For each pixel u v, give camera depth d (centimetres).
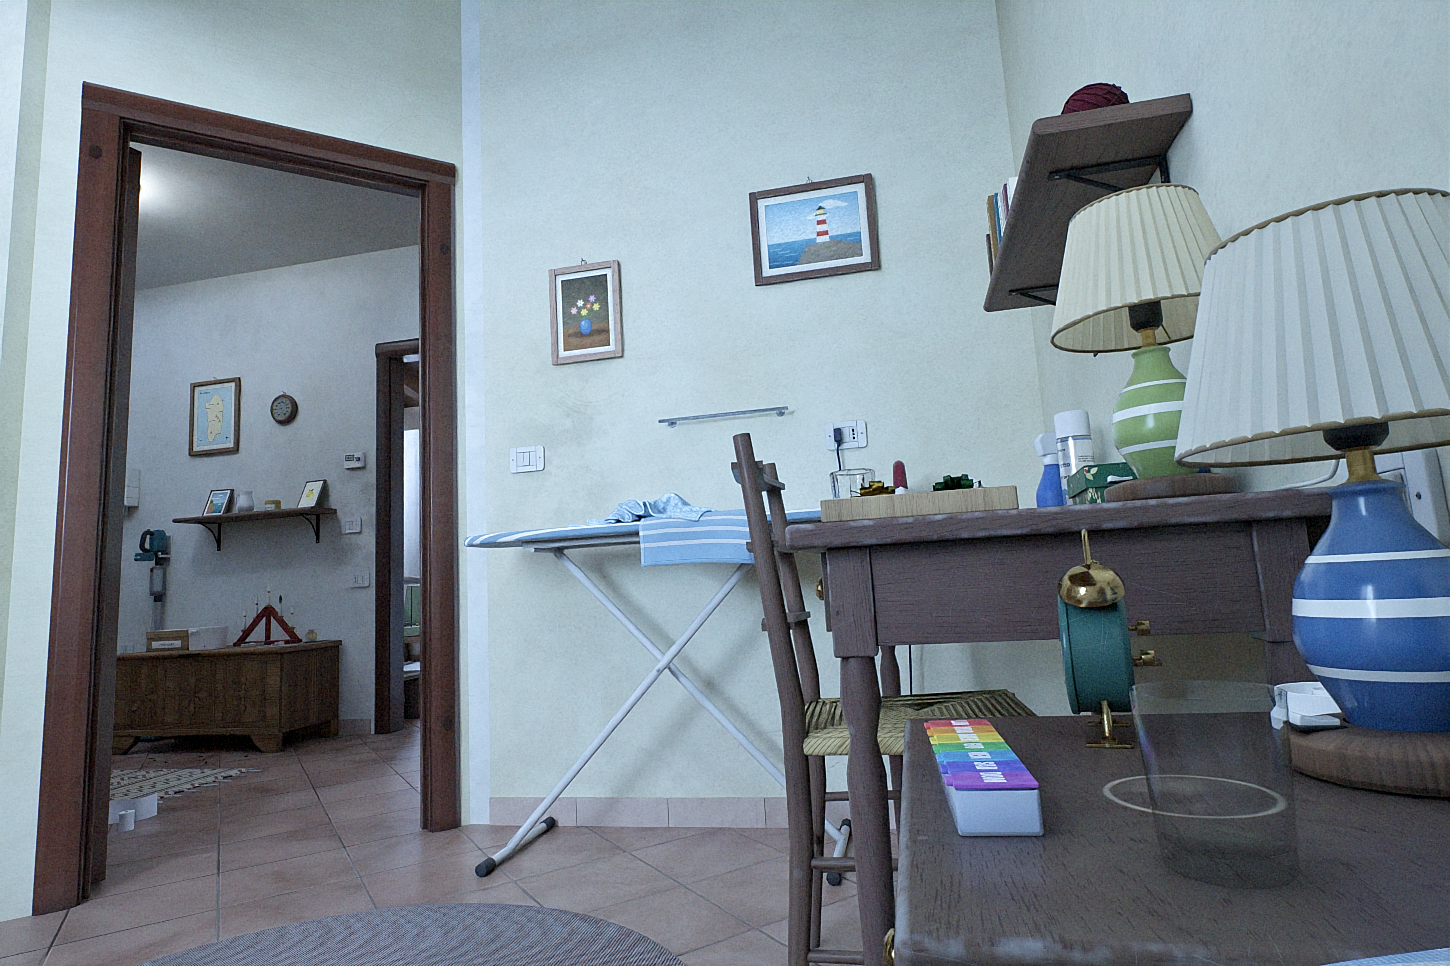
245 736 440.2
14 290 208.0
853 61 249.5
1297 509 73.4
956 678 220.0
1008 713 132.1
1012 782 40.8
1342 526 48.8
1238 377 48.0
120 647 462.8
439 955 155.7
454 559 254.1
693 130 258.8
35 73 218.1
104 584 211.2
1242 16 85.1
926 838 40.7
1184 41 101.2
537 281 264.6
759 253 246.0
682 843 216.0
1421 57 58.2
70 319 211.6
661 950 152.4
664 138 260.8
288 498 454.6
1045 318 207.6
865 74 248.1
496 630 252.2
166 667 405.1
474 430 262.9
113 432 217.2
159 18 234.1
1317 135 72.8
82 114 219.9
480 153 275.8
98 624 209.3
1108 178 116.8
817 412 238.1
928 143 240.9
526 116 273.6
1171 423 82.7
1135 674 151.1
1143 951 28.1
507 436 259.9
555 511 252.8
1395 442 56.3
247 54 245.3
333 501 447.7
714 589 238.3
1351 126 67.5
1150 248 82.1
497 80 278.0
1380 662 45.0
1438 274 43.4
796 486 236.7
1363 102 65.6
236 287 481.6
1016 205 124.3
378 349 451.8
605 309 256.2
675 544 199.1
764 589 125.0
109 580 219.9
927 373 232.3
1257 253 48.8
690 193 256.3
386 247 457.9
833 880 180.5
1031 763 54.7
